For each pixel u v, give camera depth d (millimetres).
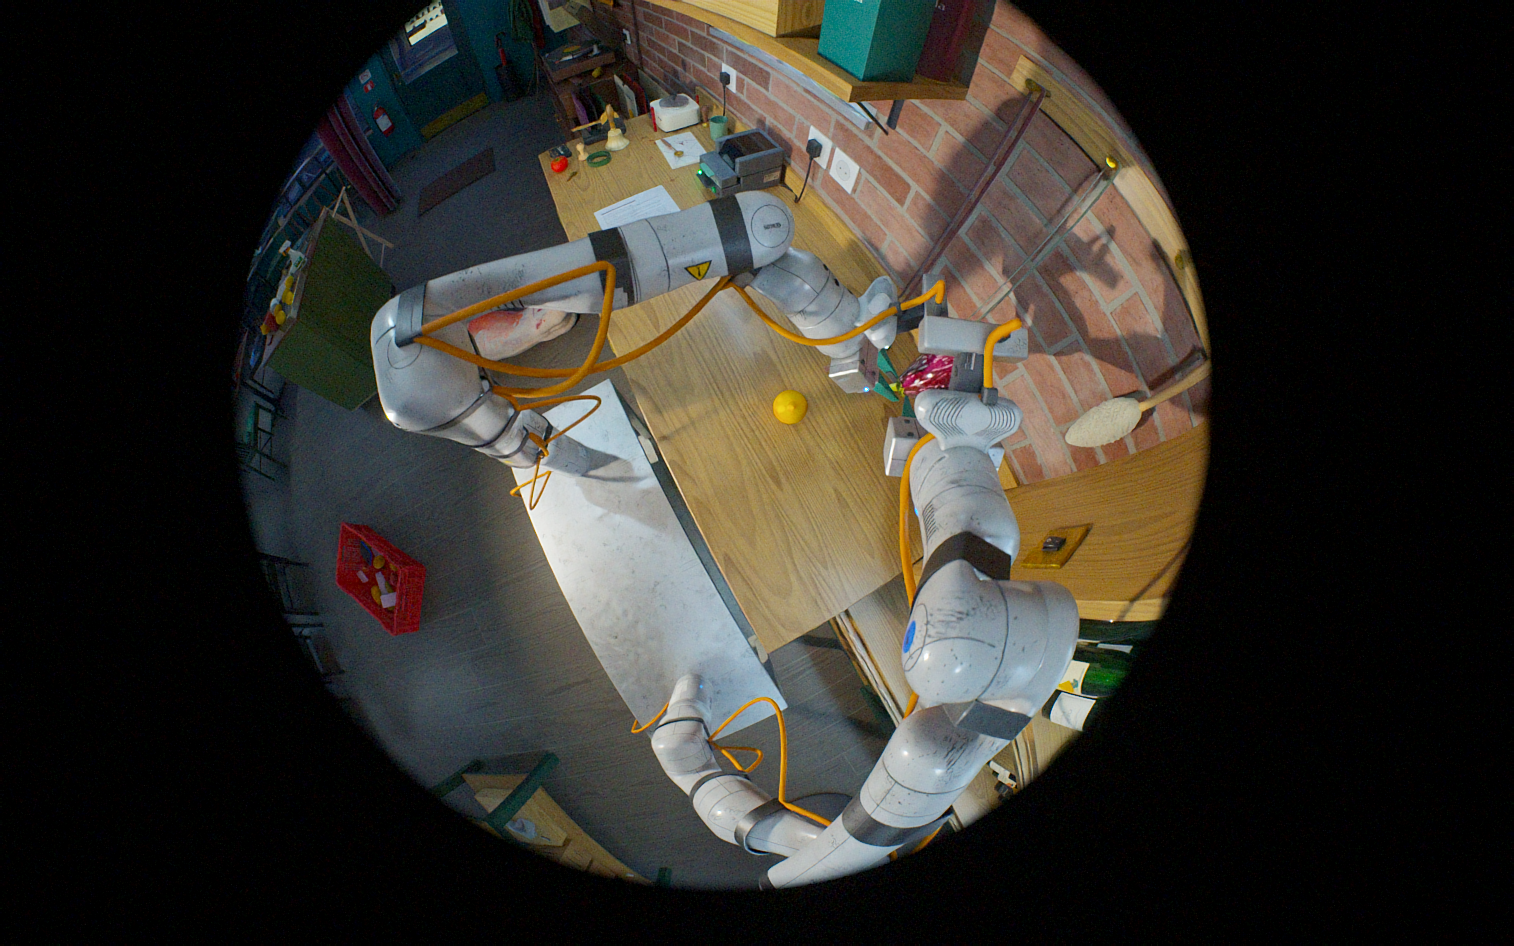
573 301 283
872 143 621
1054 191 334
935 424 258
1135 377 316
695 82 1094
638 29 1184
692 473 723
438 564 1446
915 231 653
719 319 829
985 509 194
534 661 1325
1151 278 235
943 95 363
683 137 1039
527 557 1484
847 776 1122
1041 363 502
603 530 860
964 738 118
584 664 1335
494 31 1998
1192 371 179
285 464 1550
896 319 370
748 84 847
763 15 352
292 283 967
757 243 303
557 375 292
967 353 248
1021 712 104
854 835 110
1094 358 387
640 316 833
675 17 895
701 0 423
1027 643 111
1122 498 295
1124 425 313
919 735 134
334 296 1240
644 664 755
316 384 1250
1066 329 425
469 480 1589
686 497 708
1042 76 221
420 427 244
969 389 259
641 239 280
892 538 678
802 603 642
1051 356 476
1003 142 334
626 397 1723
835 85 339
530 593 1431
